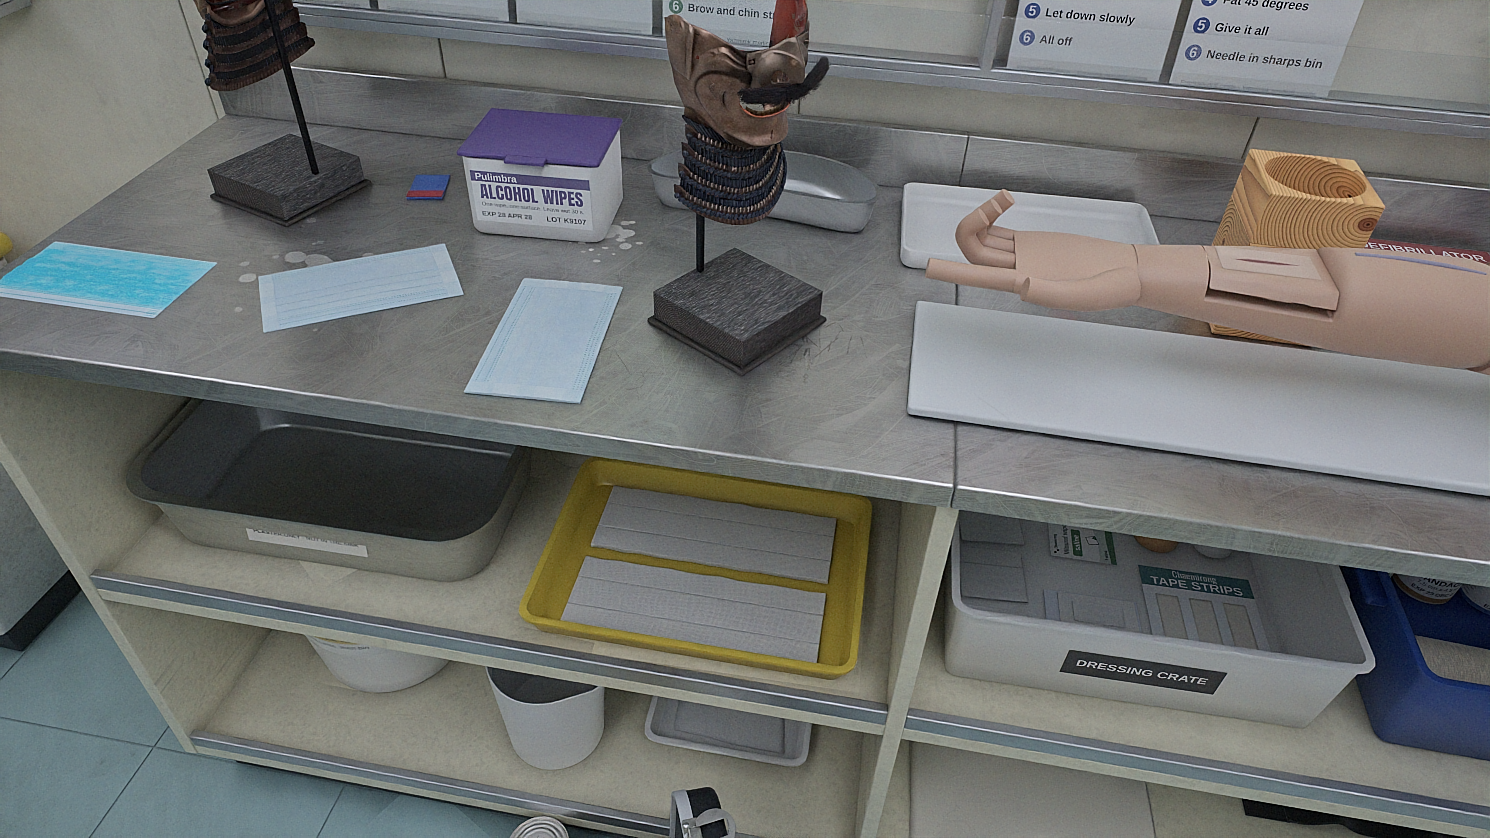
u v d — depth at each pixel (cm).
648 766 126.8
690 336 85.2
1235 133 101.3
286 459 122.4
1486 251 102.8
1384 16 92.0
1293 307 71.9
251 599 103.2
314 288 90.0
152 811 131.2
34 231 139.9
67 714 142.0
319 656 138.3
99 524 105.5
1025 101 103.0
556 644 102.6
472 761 126.6
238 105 118.4
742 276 88.2
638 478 119.9
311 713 131.3
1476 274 69.7
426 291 90.4
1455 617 108.8
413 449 124.6
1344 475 74.4
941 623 106.3
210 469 117.5
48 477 97.9
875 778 102.4
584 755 126.3
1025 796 124.8
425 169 109.9
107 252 94.1
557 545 109.8
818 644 102.7
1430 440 76.6
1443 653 96.5
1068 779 126.8
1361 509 72.2
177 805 131.9
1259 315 72.0
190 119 123.0
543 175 93.8
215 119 122.4
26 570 147.9
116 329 84.7
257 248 95.7
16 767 135.4
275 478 119.8
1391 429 77.5
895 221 103.9
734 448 75.3
